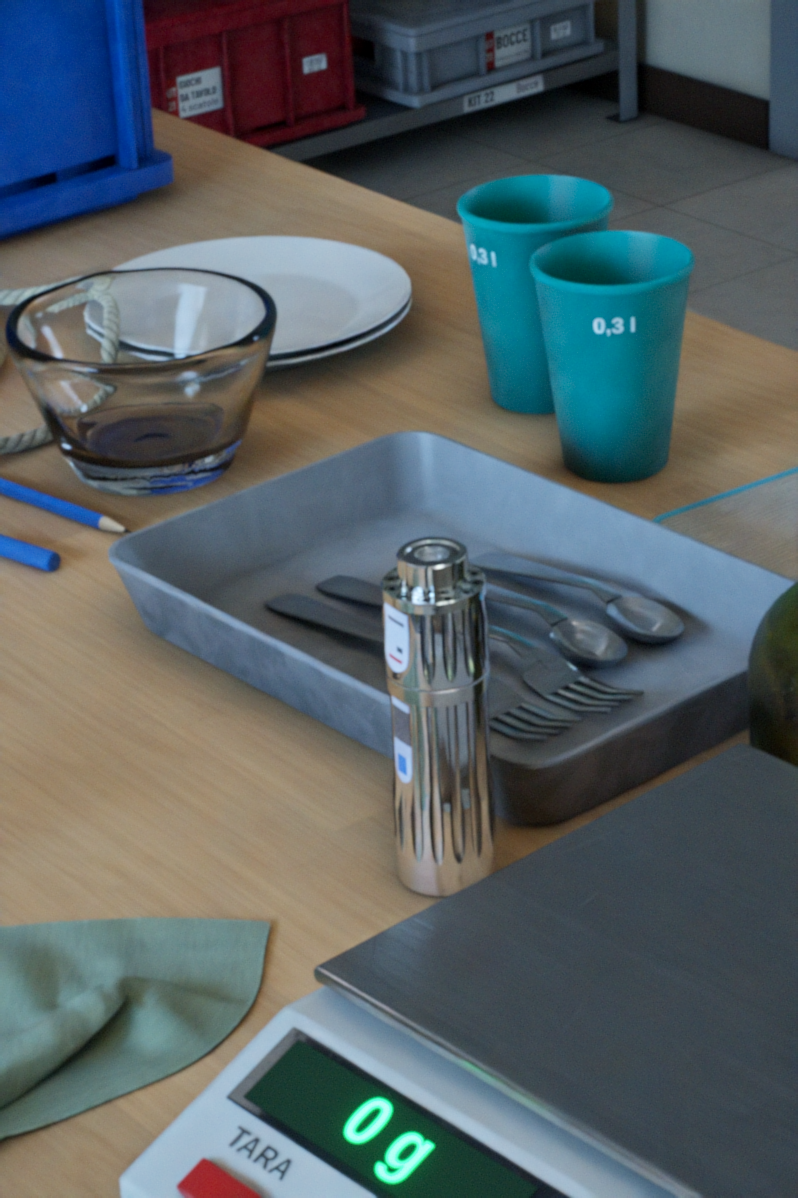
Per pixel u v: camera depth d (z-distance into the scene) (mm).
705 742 1299
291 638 1411
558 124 4994
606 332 1508
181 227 1936
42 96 1911
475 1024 1003
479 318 1636
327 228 1921
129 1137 1081
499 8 4727
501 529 1492
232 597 1452
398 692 1177
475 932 1053
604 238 1564
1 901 1226
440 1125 979
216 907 1214
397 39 4662
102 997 1127
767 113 4794
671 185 4698
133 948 1188
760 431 1607
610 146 4881
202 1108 1020
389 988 1024
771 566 1457
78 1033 1114
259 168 2033
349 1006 1037
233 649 1367
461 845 1202
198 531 1457
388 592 1162
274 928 1198
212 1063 1119
